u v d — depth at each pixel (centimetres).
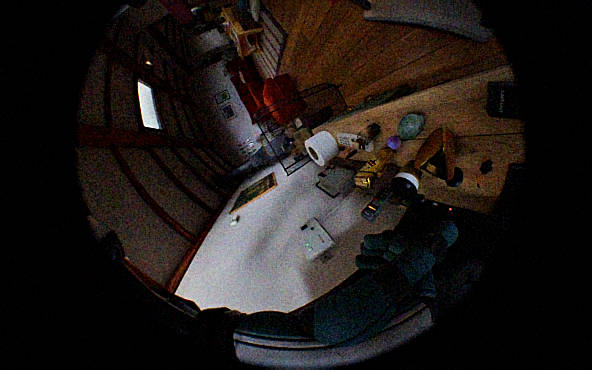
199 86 316.9
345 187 44.0
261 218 74.9
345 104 93.3
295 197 83.1
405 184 16.2
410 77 39.0
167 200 75.7
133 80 65.2
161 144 117.9
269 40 131.0
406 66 37.5
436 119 12.7
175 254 40.0
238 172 222.5
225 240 60.8
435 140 11.2
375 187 35.1
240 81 315.3
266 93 141.5
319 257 30.3
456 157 10.6
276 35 110.8
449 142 9.3
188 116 248.1
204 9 129.5
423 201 15.5
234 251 47.4
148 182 64.7
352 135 36.7
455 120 9.3
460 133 9.0
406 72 39.4
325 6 46.5
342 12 42.9
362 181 23.5
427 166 13.8
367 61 55.3
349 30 49.3
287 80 142.8
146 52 67.1
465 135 8.2
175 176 108.0
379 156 26.0
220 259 42.0
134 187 43.7
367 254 6.7
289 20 78.9
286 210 71.8
